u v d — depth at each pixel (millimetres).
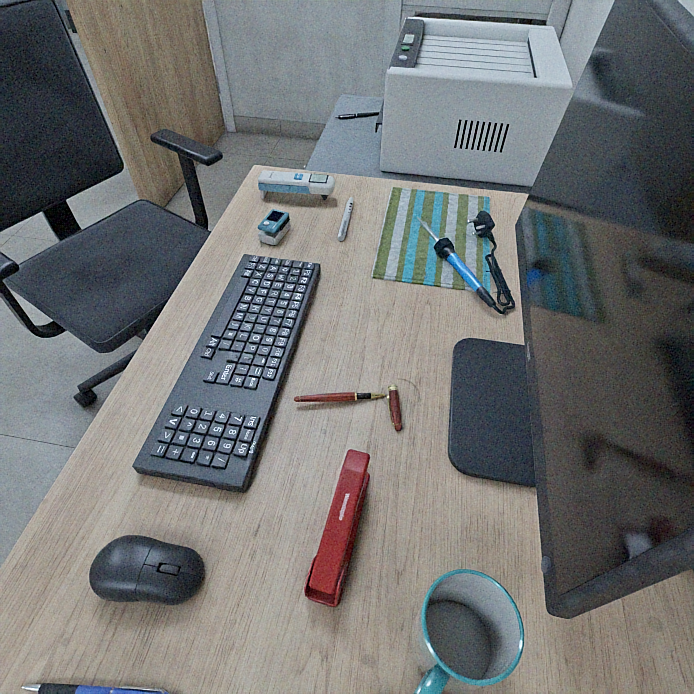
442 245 803
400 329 716
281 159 2532
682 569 260
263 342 662
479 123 958
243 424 579
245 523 521
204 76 2402
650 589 482
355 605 469
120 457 572
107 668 433
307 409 620
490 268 799
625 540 290
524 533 518
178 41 2122
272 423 606
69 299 1151
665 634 456
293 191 922
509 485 554
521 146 977
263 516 527
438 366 670
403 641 450
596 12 1111
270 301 716
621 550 292
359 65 2359
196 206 1396
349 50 2316
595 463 343
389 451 581
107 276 1197
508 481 549
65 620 458
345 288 775
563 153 556
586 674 434
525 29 1106
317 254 832
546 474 422
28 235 2068
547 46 1023
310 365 669
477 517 529
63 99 1171
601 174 437
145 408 618
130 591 445
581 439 371
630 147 390
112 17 1684
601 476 332
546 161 618
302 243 853
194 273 795
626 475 303
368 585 482
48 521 520
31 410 1479
